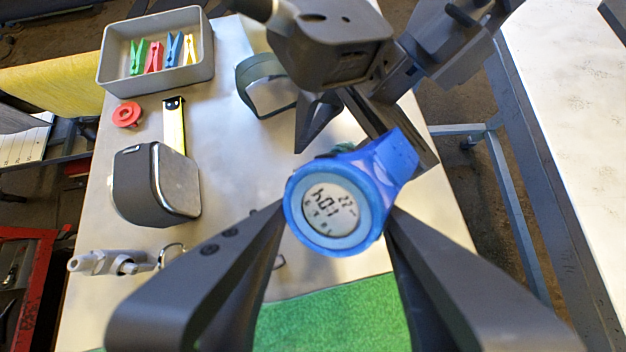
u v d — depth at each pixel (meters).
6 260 0.923
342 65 0.099
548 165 0.249
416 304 0.081
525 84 0.276
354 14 0.096
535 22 0.307
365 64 0.107
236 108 0.306
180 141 0.283
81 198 1.213
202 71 0.306
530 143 0.273
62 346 0.223
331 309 0.212
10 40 1.662
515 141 0.295
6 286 0.908
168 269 0.064
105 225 0.262
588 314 0.217
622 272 0.202
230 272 0.066
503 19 0.144
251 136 0.290
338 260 0.232
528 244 0.799
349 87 0.208
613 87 0.266
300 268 0.232
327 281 0.226
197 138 0.294
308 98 0.199
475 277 0.059
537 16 0.311
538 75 0.278
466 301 0.052
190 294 0.056
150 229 0.257
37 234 0.919
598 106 0.259
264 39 0.288
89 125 0.907
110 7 1.756
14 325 0.859
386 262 0.228
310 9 0.089
